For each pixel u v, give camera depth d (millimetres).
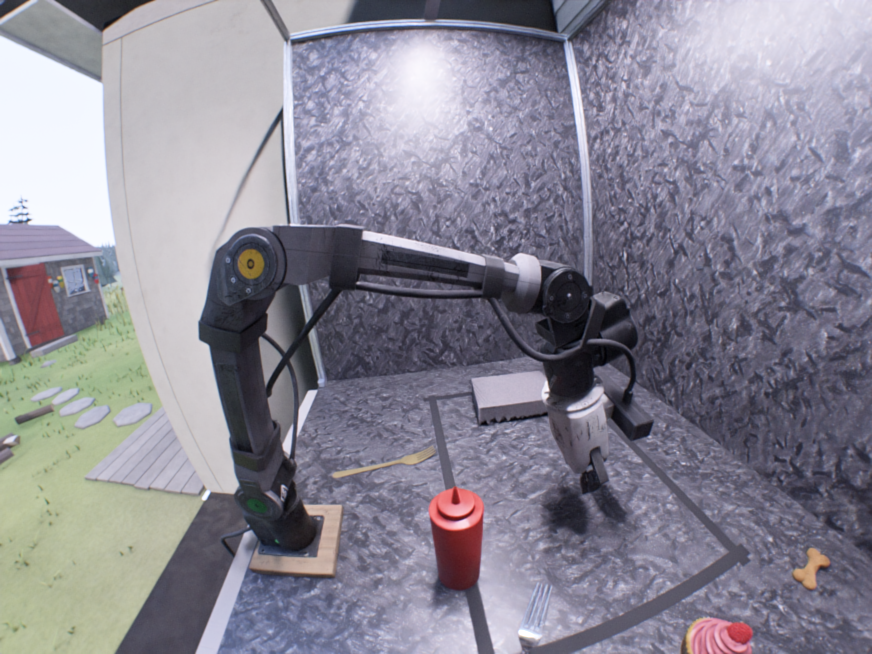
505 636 211
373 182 740
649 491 362
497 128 729
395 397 768
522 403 606
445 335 878
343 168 720
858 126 136
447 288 841
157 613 565
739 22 220
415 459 534
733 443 368
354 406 734
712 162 368
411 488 463
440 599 266
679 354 525
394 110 689
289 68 598
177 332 978
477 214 793
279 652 189
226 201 878
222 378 243
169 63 675
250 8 666
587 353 278
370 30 603
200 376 1041
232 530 1020
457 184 765
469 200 780
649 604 202
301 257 209
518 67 678
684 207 462
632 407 295
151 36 619
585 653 175
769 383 306
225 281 205
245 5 658
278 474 308
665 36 358
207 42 680
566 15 702
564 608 229
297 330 1039
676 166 455
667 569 234
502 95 701
